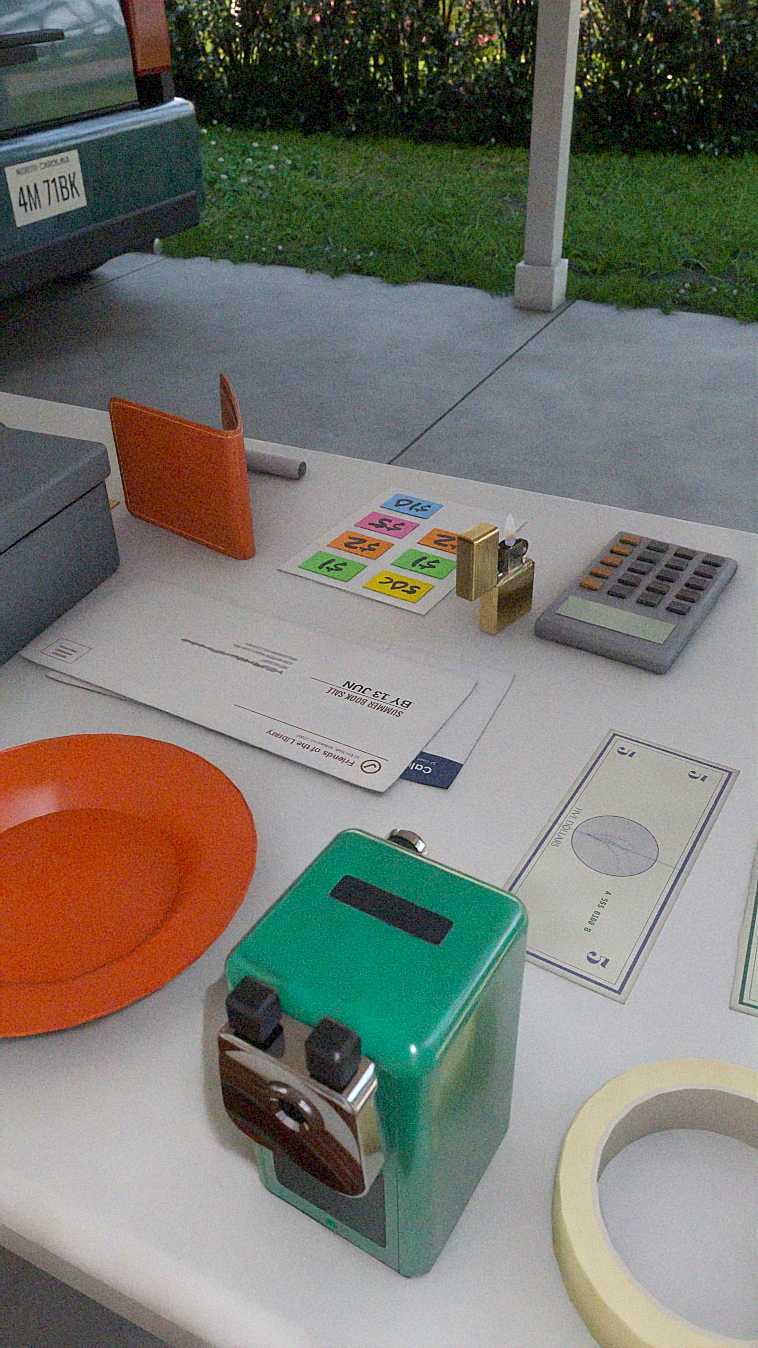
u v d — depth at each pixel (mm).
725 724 534
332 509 740
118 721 547
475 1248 326
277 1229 332
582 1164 322
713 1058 378
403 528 710
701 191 4835
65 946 418
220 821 455
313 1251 326
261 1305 313
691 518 2300
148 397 2966
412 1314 311
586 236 4141
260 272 4015
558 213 3401
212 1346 316
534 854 461
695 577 630
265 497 758
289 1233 331
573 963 412
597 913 433
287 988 270
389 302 3660
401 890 294
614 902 437
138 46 3225
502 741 527
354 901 291
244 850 439
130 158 3235
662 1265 320
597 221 4416
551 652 590
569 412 2809
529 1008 397
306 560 677
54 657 590
